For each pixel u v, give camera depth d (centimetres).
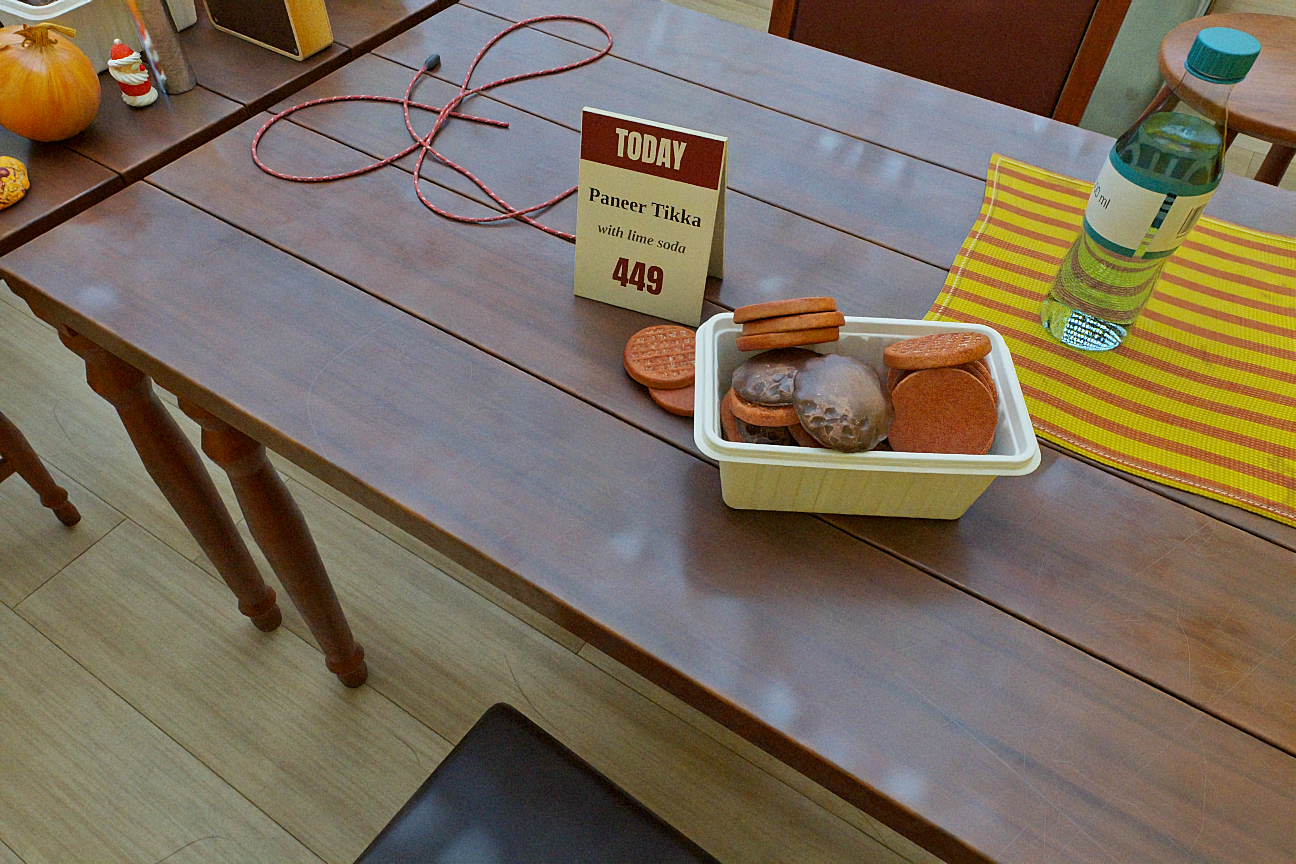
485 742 76.4
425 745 122.7
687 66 91.4
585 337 65.4
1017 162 80.9
